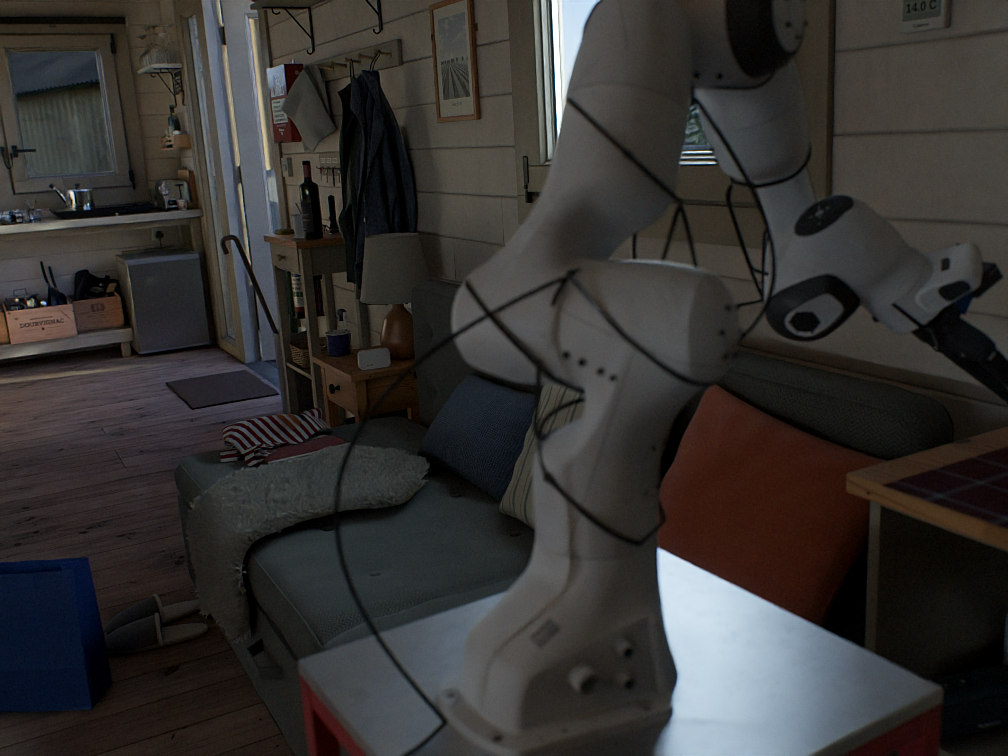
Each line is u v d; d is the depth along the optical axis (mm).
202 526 2299
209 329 6584
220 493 2330
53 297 6257
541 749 811
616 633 844
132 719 2284
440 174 3215
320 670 962
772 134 1035
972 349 1159
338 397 3276
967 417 1625
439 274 3347
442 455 2454
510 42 2660
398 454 2480
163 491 3810
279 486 2306
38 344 6107
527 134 2626
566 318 799
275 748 2143
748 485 1572
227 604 2103
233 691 2377
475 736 830
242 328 5917
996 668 1366
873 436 1512
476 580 1890
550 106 2561
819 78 1756
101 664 2406
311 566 1989
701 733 828
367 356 3127
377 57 3323
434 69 3092
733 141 1049
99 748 2179
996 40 1474
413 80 3277
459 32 2922
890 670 905
